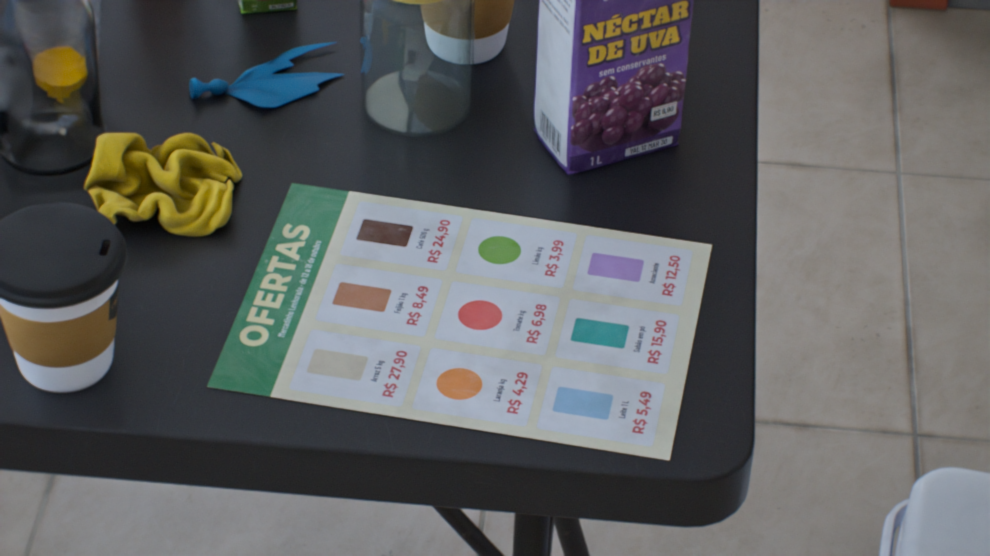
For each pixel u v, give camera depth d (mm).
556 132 1667
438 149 1691
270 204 1640
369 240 1613
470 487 1475
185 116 1712
